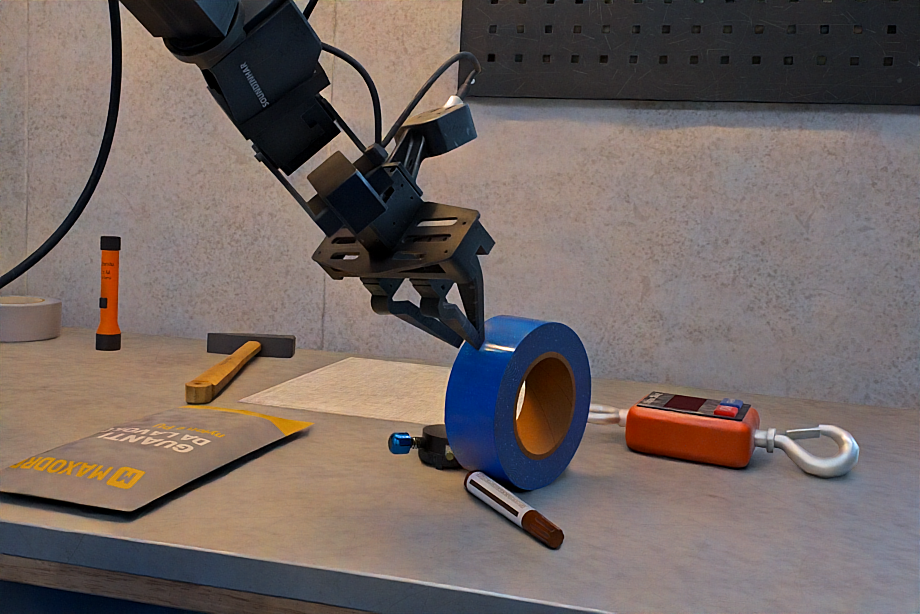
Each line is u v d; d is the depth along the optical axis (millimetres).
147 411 906
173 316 1424
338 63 1328
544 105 1261
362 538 598
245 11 490
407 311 669
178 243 1412
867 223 1175
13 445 769
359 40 1318
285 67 517
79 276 1457
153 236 1421
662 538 631
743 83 1184
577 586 542
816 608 533
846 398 1197
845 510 718
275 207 1369
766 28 1173
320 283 1361
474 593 528
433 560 568
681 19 1197
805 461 806
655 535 635
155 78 1399
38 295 1478
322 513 641
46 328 1283
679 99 1205
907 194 1162
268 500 662
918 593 565
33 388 982
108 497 624
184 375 1089
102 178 1434
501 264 1293
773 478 794
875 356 1185
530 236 1280
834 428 826
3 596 662
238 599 566
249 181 1376
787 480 791
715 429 813
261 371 1137
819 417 1055
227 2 473
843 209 1180
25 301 1341
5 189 1477
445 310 624
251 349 1182
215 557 567
